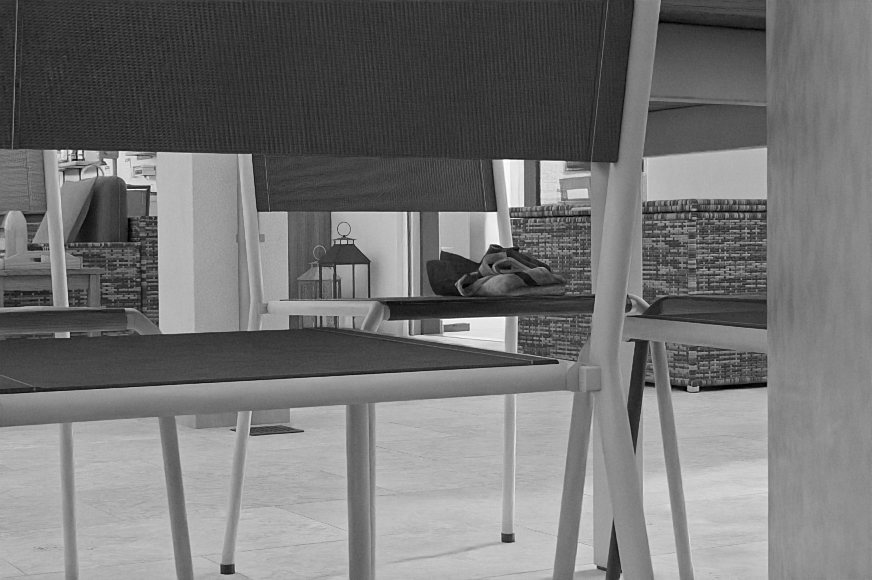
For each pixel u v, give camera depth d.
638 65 1.079
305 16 0.957
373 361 1.115
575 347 6.108
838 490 0.829
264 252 4.639
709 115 2.284
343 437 4.312
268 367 1.070
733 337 1.460
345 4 0.968
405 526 2.933
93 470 3.715
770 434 1.052
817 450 0.887
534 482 3.462
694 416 4.752
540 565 2.564
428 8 0.997
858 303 0.777
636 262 2.492
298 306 2.353
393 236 9.192
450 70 1.014
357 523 1.500
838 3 0.819
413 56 0.999
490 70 1.029
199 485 3.464
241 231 4.528
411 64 0.999
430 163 2.654
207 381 0.992
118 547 2.754
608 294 1.111
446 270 2.457
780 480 1.014
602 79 1.073
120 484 3.491
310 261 9.841
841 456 0.821
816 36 0.880
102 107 0.907
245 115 0.952
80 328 1.924
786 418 0.989
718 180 6.643
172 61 0.922
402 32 0.992
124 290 6.521
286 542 2.785
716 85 1.467
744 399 5.251
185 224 4.578
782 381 1.003
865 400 0.763
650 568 1.114
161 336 1.347
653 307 2.269
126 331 6.530
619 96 1.083
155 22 0.912
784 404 0.996
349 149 0.991
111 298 6.493
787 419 0.985
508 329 2.687
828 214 0.850
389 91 0.996
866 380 0.761
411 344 1.260
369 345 1.254
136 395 0.961
